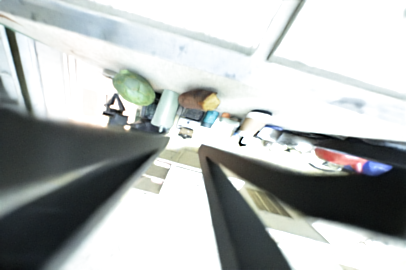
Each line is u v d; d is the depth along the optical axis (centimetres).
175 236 102.3
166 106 32.3
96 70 189.6
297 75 12.5
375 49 12.5
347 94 12.7
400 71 13.1
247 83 13.5
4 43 60.5
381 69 13.1
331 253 72.7
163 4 12.7
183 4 12.5
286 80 12.8
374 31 11.9
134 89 21.9
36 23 13.1
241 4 12.1
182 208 68.4
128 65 19.3
